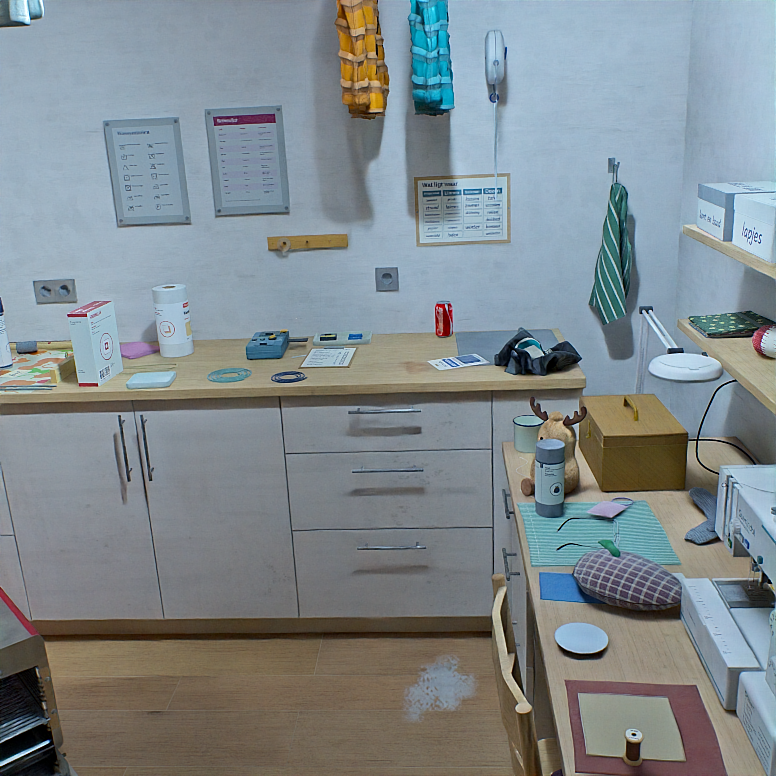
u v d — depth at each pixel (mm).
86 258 3057
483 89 2803
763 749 1185
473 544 2670
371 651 2770
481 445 2567
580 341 3043
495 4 2722
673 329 3009
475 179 2886
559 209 2906
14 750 2322
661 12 2701
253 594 2773
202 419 2595
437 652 2748
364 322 3068
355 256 2997
